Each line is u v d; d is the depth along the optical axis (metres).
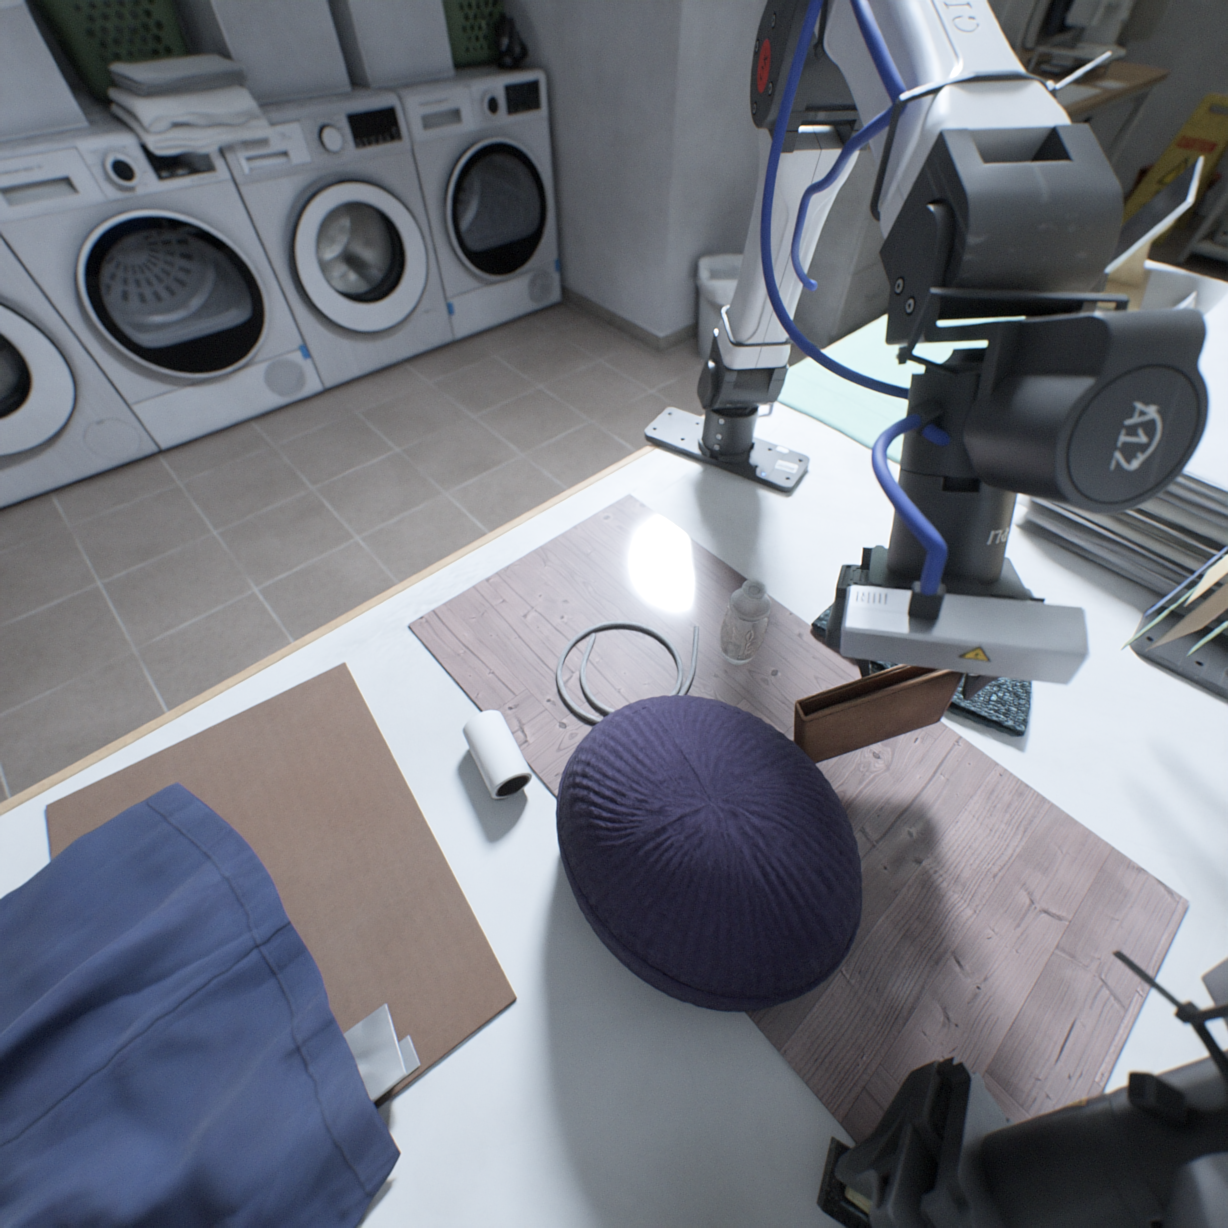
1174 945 0.418
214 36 1.788
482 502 2.014
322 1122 0.336
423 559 1.849
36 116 1.605
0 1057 0.343
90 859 0.433
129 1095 0.354
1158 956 0.411
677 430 0.757
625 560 0.628
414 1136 0.349
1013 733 0.511
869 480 0.720
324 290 2.135
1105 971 0.405
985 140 0.262
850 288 2.453
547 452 2.187
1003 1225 0.231
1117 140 3.022
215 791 0.468
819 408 0.803
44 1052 0.361
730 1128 0.353
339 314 2.214
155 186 1.733
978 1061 0.373
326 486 2.052
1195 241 3.206
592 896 0.352
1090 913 0.426
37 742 1.458
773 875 0.306
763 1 1.960
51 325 1.760
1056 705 0.533
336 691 0.525
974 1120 0.264
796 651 0.560
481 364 2.554
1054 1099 0.364
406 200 2.182
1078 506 0.225
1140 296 1.010
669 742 0.343
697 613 0.586
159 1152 0.337
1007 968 0.404
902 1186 0.243
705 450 0.723
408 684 0.534
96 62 1.742
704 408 0.673
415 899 0.423
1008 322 0.239
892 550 0.329
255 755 0.487
